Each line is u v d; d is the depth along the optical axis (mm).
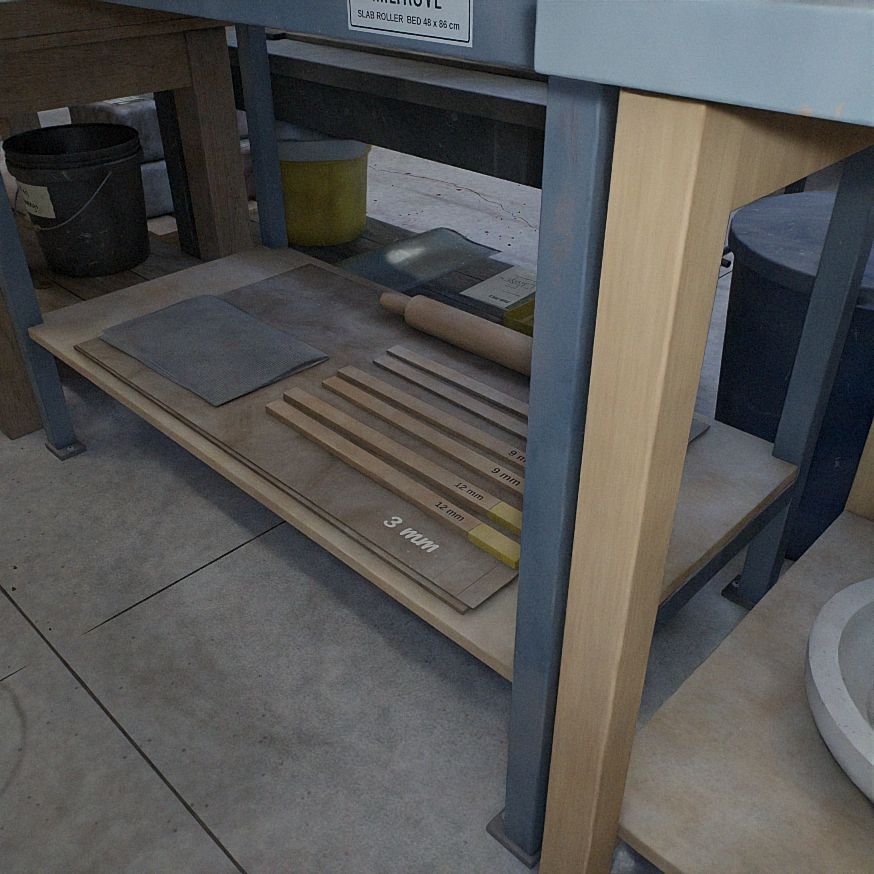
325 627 1209
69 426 1568
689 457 1105
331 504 1012
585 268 548
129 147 1705
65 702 1101
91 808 975
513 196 2863
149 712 1087
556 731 623
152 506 1448
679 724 777
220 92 1656
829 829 690
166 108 2002
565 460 630
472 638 843
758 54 308
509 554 916
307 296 1523
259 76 1575
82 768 1019
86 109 2264
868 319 1066
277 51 1612
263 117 1614
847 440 1169
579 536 521
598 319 444
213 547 1357
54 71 1434
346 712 1085
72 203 1675
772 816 700
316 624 1214
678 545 959
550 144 527
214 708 1092
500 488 1036
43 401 1513
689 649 1170
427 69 1446
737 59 314
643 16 333
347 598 1258
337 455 1092
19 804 979
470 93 1299
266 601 1254
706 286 426
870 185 894
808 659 739
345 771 1013
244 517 1421
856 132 511
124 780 1005
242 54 1561
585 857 664
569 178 527
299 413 1164
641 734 768
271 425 1161
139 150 1743
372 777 1006
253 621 1220
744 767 739
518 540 954
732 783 726
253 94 1585
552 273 567
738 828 692
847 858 670
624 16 338
